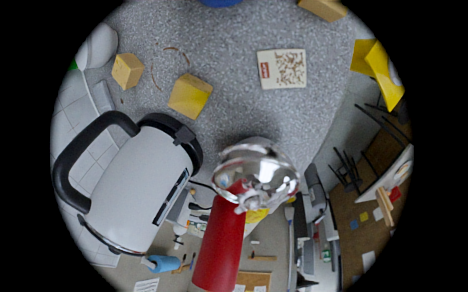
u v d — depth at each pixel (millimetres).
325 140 1097
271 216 1568
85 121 170
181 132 157
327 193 1797
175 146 178
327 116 138
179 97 128
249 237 1347
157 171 143
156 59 121
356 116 799
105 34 55
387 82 98
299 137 174
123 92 162
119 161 117
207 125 191
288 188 136
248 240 1314
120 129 240
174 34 97
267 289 744
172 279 543
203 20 85
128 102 178
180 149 186
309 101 132
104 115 95
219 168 125
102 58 79
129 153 129
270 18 75
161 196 140
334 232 1216
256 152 117
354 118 821
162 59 121
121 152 128
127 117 133
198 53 116
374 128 778
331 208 1561
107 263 150
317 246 2329
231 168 127
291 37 85
